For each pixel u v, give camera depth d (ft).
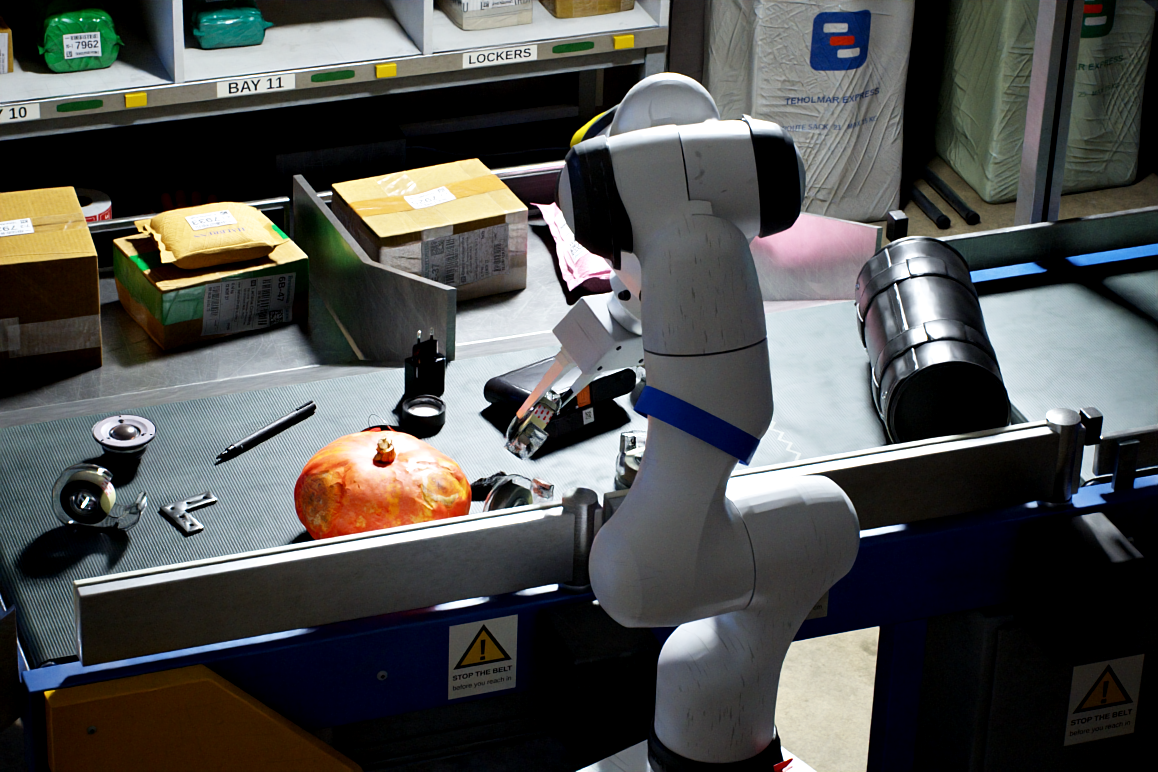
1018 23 19.463
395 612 11.349
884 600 11.973
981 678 12.389
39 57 17.953
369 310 13.818
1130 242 13.743
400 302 13.356
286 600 11.079
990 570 12.081
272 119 19.298
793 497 9.750
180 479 12.023
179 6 17.523
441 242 14.296
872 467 11.681
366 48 18.210
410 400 12.457
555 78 19.968
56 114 17.559
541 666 11.502
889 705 12.226
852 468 11.653
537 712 11.963
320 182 19.101
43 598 11.330
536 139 19.734
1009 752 12.590
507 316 14.397
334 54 18.127
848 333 13.137
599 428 12.435
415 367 12.493
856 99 19.260
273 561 11.003
